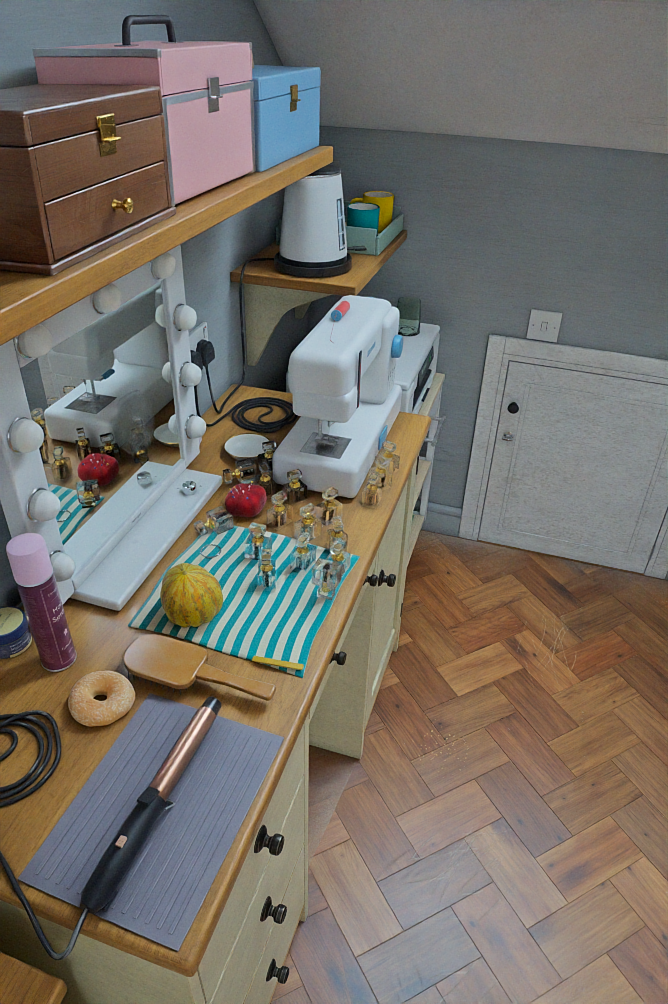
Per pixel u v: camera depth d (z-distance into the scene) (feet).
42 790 2.759
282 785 3.243
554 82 4.971
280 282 5.214
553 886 4.911
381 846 5.151
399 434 5.110
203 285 4.936
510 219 6.177
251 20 4.789
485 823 5.308
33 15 2.910
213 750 2.925
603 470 7.162
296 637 3.457
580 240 6.088
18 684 3.191
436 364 7.156
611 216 5.904
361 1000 4.306
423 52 4.955
